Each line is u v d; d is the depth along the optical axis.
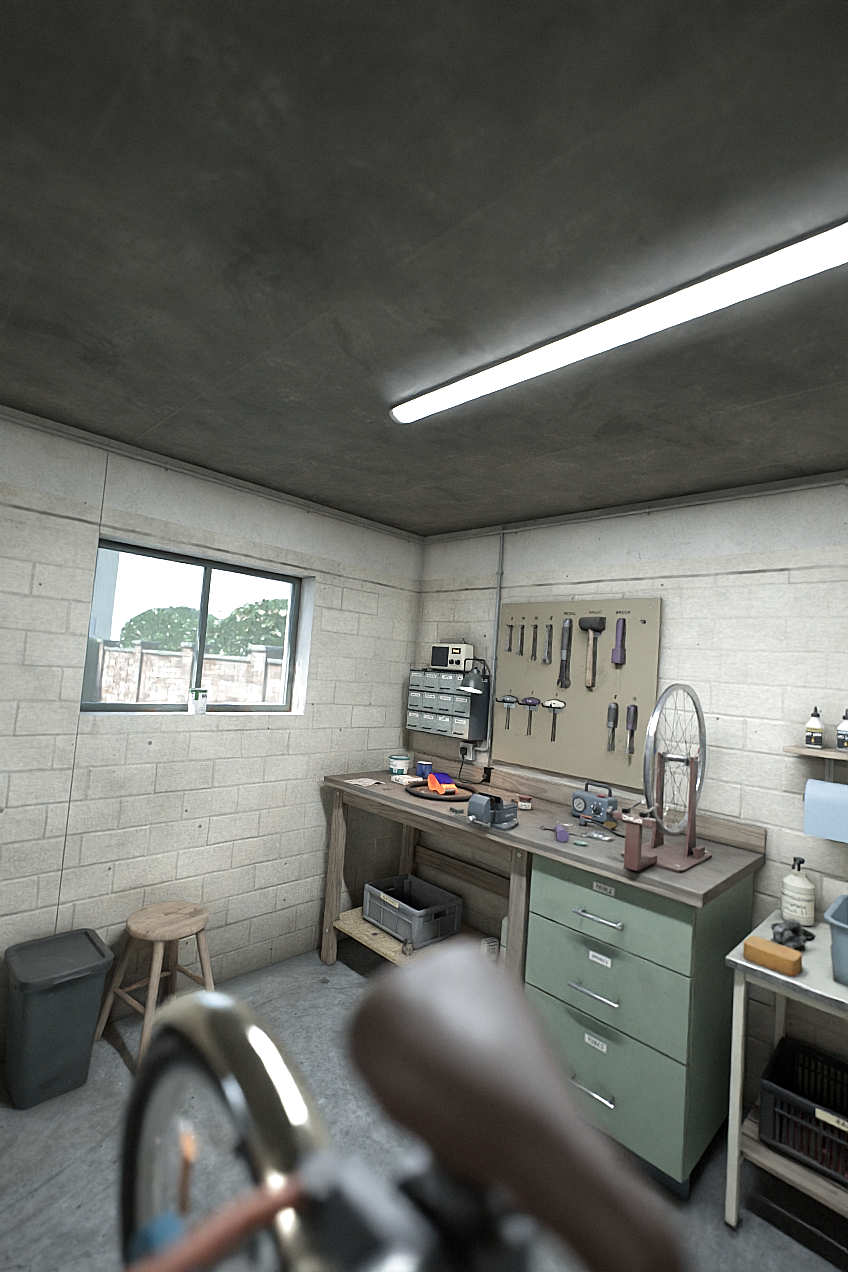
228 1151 1.686
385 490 2.598
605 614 2.538
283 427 1.980
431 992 0.341
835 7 0.665
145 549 2.427
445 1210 0.330
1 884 1.978
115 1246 1.395
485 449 2.042
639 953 1.720
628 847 1.724
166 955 2.380
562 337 1.330
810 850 1.956
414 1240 0.318
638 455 1.995
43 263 1.217
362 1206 0.336
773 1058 1.730
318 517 2.901
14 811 2.003
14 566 1.996
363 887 3.133
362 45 0.743
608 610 2.530
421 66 0.764
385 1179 1.632
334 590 2.977
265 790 2.701
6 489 1.978
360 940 2.630
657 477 2.190
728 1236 1.537
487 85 0.782
